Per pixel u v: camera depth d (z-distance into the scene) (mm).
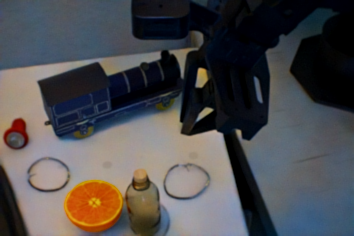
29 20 1177
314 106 1017
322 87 1035
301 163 933
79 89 825
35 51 1232
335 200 883
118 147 868
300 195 892
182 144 869
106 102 854
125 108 875
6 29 1177
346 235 840
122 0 1200
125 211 792
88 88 827
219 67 539
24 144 864
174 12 497
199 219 781
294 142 963
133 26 505
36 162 850
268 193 896
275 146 958
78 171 839
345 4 487
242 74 576
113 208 757
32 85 961
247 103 551
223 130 525
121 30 1250
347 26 1016
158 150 863
